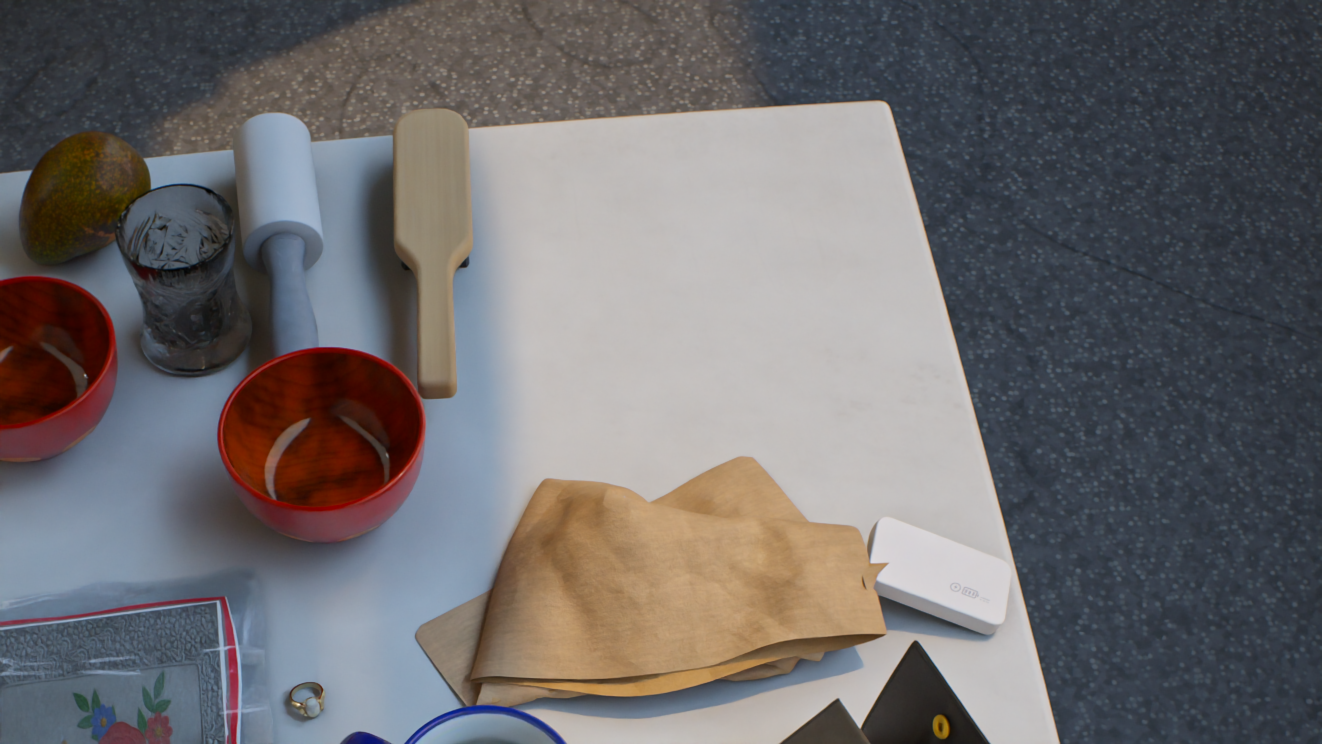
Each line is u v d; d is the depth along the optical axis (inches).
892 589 47.72
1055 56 99.57
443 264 52.50
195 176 56.44
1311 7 101.27
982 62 99.43
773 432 51.42
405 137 54.79
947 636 48.36
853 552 47.67
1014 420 88.47
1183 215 94.15
